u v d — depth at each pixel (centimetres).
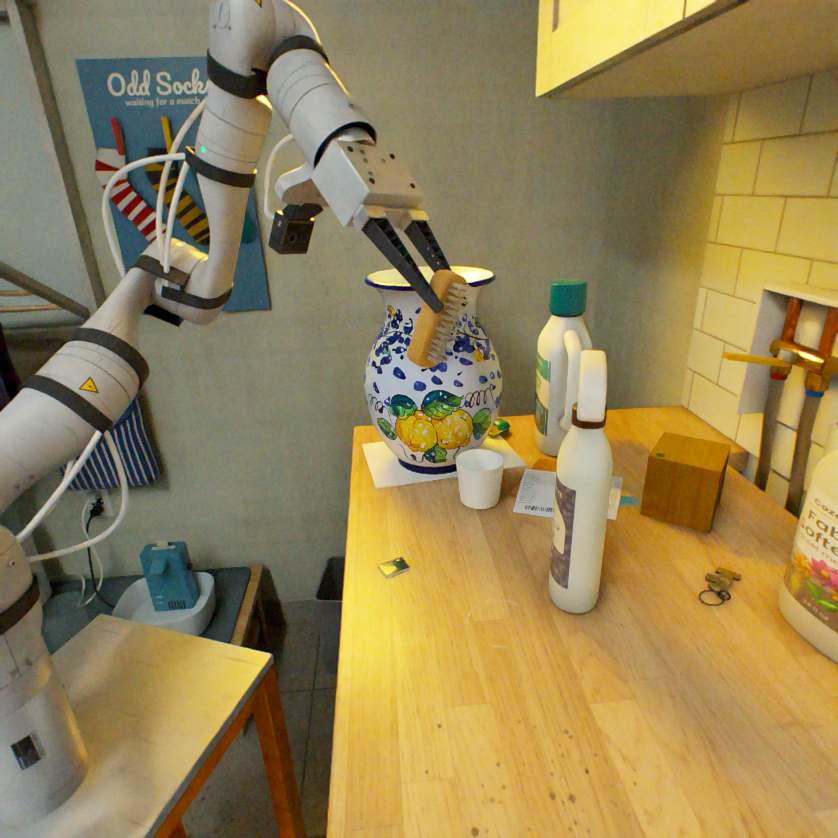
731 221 91.3
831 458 50.3
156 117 125.3
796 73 72.2
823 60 64.2
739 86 81.4
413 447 82.0
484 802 41.1
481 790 41.9
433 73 128.0
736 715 47.0
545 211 141.9
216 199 65.2
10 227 132.1
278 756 79.7
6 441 54.3
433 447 81.3
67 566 171.1
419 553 69.1
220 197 65.1
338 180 51.7
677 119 106.6
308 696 159.2
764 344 81.0
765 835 38.4
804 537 53.1
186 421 156.0
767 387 83.8
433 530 73.6
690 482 69.9
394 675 52.1
